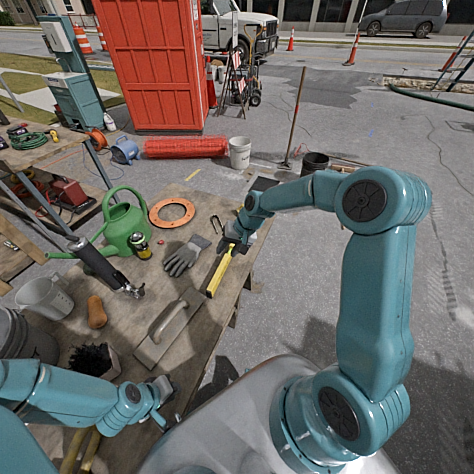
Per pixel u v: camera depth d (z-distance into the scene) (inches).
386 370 10.76
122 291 34.54
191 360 27.76
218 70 259.96
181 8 103.55
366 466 15.92
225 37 297.79
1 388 10.94
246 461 14.16
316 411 14.28
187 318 30.96
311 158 105.42
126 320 31.34
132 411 16.38
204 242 40.65
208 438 16.98
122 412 16.12
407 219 10.53
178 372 26.86
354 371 12.04
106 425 15.89
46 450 22.19
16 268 69.99
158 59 118.76
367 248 11.32
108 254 35.76
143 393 18.70
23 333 23.24
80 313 32.09
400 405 12.22
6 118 76.70
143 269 37.41
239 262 38.34
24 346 22.88
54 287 29.08
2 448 9.18
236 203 49.79
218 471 15.70
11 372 11.84
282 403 17.02
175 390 21.55
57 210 81.88
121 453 22.01
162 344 28.59
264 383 19.45
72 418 14.02
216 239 42.14
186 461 16.05
